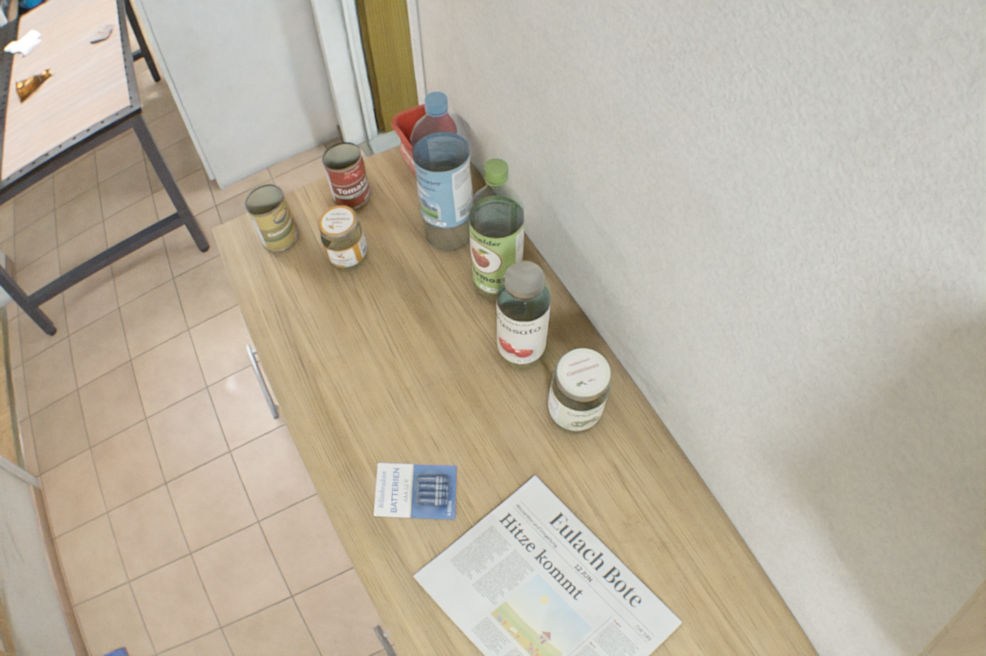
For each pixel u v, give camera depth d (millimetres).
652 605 871
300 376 1062
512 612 871
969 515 459
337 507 953
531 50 853
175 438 1942
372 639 1654
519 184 1125
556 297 1134
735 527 931
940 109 351
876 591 636
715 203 655
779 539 818
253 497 1854
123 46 1862
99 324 2157
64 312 2186
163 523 1799
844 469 627
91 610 1635
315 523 1820
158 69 2921
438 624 867
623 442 1004
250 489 1867
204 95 2076
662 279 831
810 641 832
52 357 2086
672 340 878
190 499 1843
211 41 1920
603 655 836
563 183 967
